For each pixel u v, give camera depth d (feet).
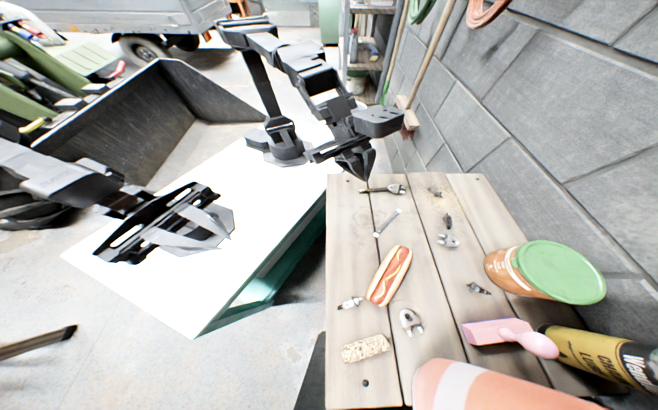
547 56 1.280
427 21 2.840
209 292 1.500
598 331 1.067
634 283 0.932
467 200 1.635
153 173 4.067
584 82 1.098
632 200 0.933
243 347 2.626
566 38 1.190
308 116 6.130
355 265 1.289
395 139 4.419
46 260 3.283
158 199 0.808
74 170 0.594
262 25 1.175
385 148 5.234
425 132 2.987
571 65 1.155
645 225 0.896
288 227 1.852
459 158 2.200
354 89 5.820
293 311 2.891
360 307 1.141
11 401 2.287
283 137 2.125
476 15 1.505
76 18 6.009
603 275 1.054
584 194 1.111
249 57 1.478
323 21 9.156
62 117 2.807
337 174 1.793
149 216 0.805
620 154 0.969
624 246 0.963
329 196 1.636
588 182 1.092
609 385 0.954
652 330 0.883
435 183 1.745
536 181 1.371
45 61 2.956
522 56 1.446
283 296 3.011
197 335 1.349
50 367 2.472
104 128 3.215
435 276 1.255
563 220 1.215
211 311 1.424
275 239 1.776
